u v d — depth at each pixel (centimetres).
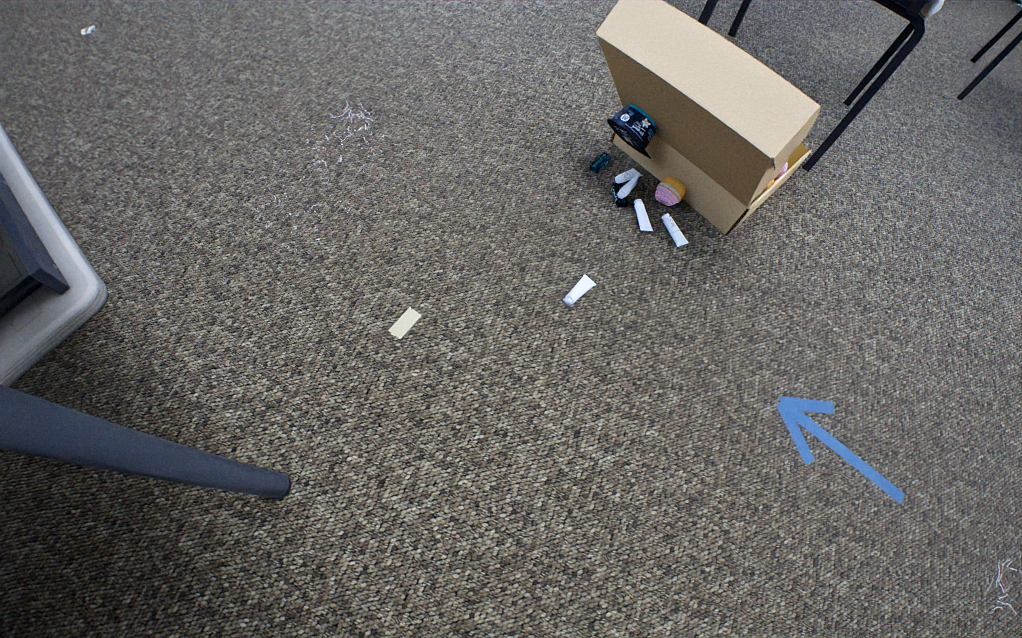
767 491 71.5
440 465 69.8
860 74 130.7
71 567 57.7
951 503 72.3
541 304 83.4
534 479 69.9
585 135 103.9
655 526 68.1
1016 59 157.1
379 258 85.0
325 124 99.5
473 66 112.2
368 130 99.4
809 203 101.3
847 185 105.7
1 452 63.2
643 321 83.5
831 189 104.3
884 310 89.7
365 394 73.6
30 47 108.8
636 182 95.8
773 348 83.3
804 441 75.7
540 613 61.7
